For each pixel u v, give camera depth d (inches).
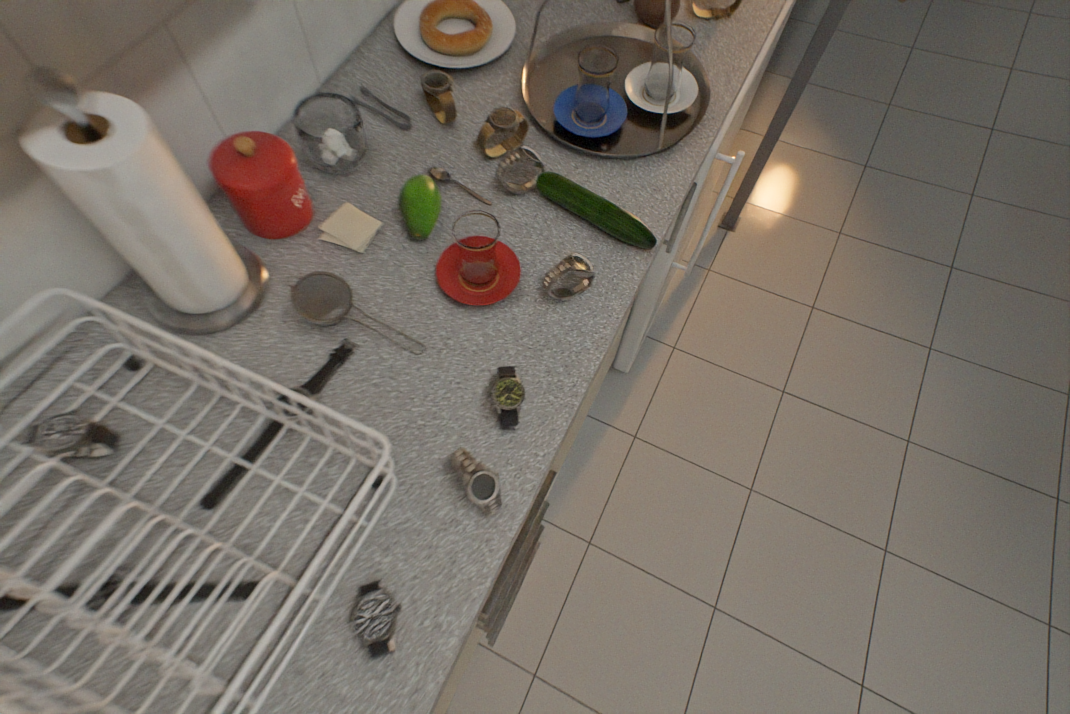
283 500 26.99
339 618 24.85
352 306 31.83
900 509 64.97
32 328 29.15
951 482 66.55
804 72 63.46
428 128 38.06
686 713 55.68
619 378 71.13
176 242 26.81
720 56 41.75
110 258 30.98
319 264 33.01
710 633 58.70
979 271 79.50
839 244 81.23
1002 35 99.87
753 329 74.82
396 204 35.16
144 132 23.90
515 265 32.68
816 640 58.86
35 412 27.62
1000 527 64.56
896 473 66.78
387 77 39.98
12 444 27.07
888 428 69.18
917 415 70.03
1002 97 93.87
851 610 60.22
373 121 38.14
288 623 24.74
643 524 63.19
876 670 58.00
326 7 37.42
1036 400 71.33
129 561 25.75
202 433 28.34
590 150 37.40
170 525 26.42
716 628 58.92
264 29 33.95
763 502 64.74
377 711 23.44
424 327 31.37
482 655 57.15
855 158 88.35
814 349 73.70
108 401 28.97
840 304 76.81
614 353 62.34
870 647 58.84
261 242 33.54
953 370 72.84
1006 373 72.84
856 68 96.84
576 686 56.26
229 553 25.93
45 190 27.24
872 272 79.20
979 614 60.67
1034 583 62.23
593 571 60.86
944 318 76.15
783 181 86.23
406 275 32.87
